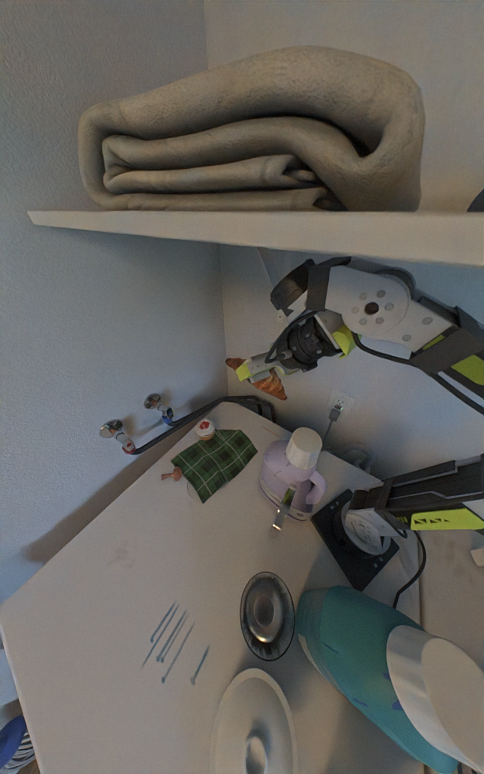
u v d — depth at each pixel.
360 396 0.553
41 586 0.373
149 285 0.432
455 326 0.151
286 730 0.234
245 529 0.452
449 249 0.071
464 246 0.069
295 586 0.383
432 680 0.155
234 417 0.713
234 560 0.410
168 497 0.500
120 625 0.340
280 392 0.415
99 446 0.478
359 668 0.199
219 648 0.325
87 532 0.439
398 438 0.555
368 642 0.208
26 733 0.523
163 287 0.462
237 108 0.122
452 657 0.163
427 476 0.275
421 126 0.092
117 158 0.208
